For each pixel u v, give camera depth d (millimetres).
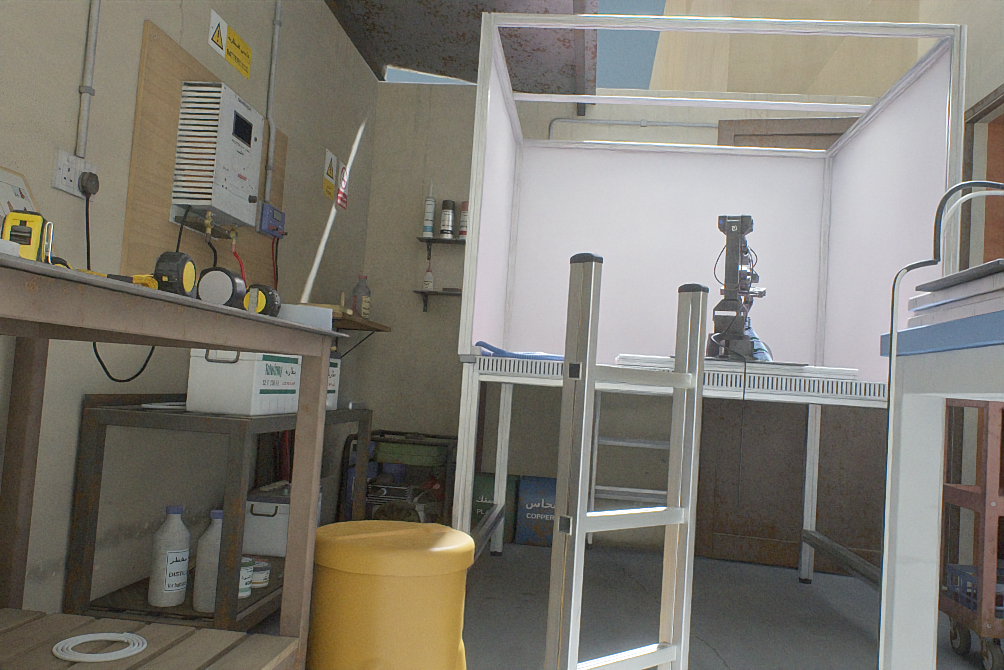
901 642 983
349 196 4024
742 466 3878
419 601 1681
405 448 3438
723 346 2353
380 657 1654
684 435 1746
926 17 4251
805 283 3615
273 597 2198
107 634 1543
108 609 1993
